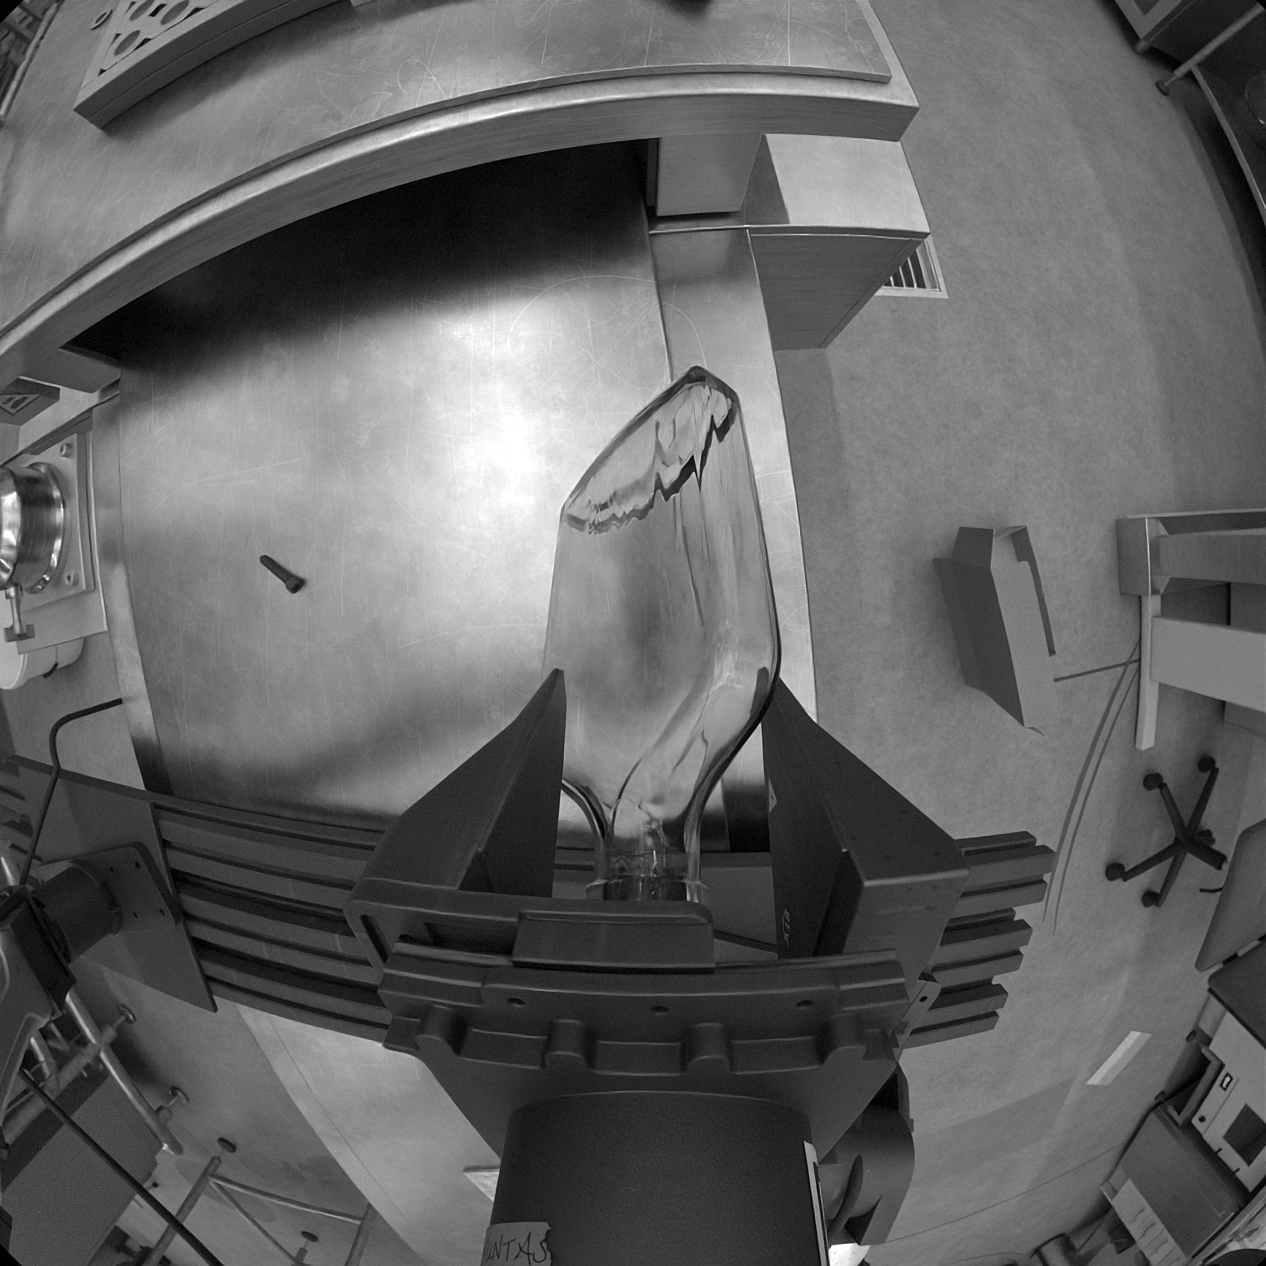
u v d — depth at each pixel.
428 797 0.102
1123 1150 1.568
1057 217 1.036
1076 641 1.189
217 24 0.140
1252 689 0.804
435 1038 0.064
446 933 0.081
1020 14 0.905
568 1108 0.068
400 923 0.078
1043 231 1.045
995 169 1.022
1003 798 1.242
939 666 1.196
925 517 1.153
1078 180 1.012
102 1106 1.044
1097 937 1.317
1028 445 1.127
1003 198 1.035
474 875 0.088
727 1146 0.060
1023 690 0.888
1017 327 1.088
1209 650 0.938
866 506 1.151
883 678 1.199
